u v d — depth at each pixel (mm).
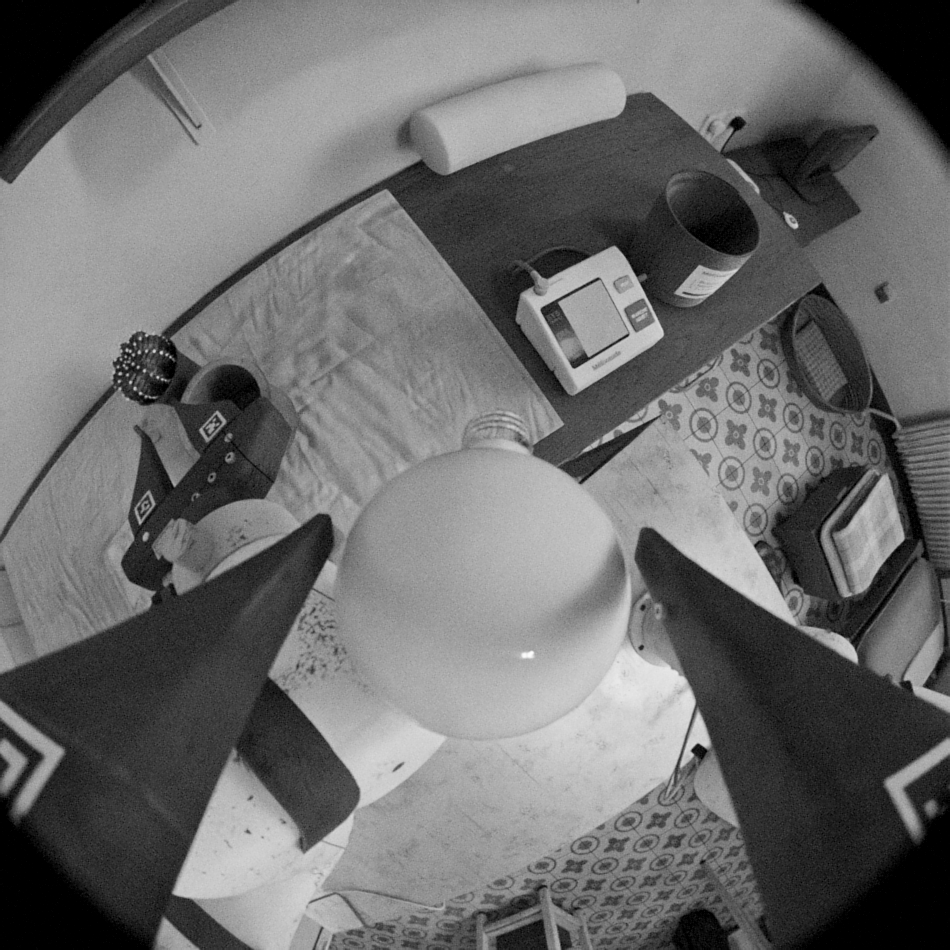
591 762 502
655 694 508
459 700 78
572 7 292
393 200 483
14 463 404
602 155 489
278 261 478
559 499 92
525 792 499
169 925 84
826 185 822
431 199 484
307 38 228
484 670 76
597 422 463
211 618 56
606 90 363
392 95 357
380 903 481
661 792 1258
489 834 494
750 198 486
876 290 992
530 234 479
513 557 80
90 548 455
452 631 77
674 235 362
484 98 345
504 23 301
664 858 1228
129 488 460
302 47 236
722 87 539
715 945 877
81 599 450
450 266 476
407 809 498
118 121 184
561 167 487
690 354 468
